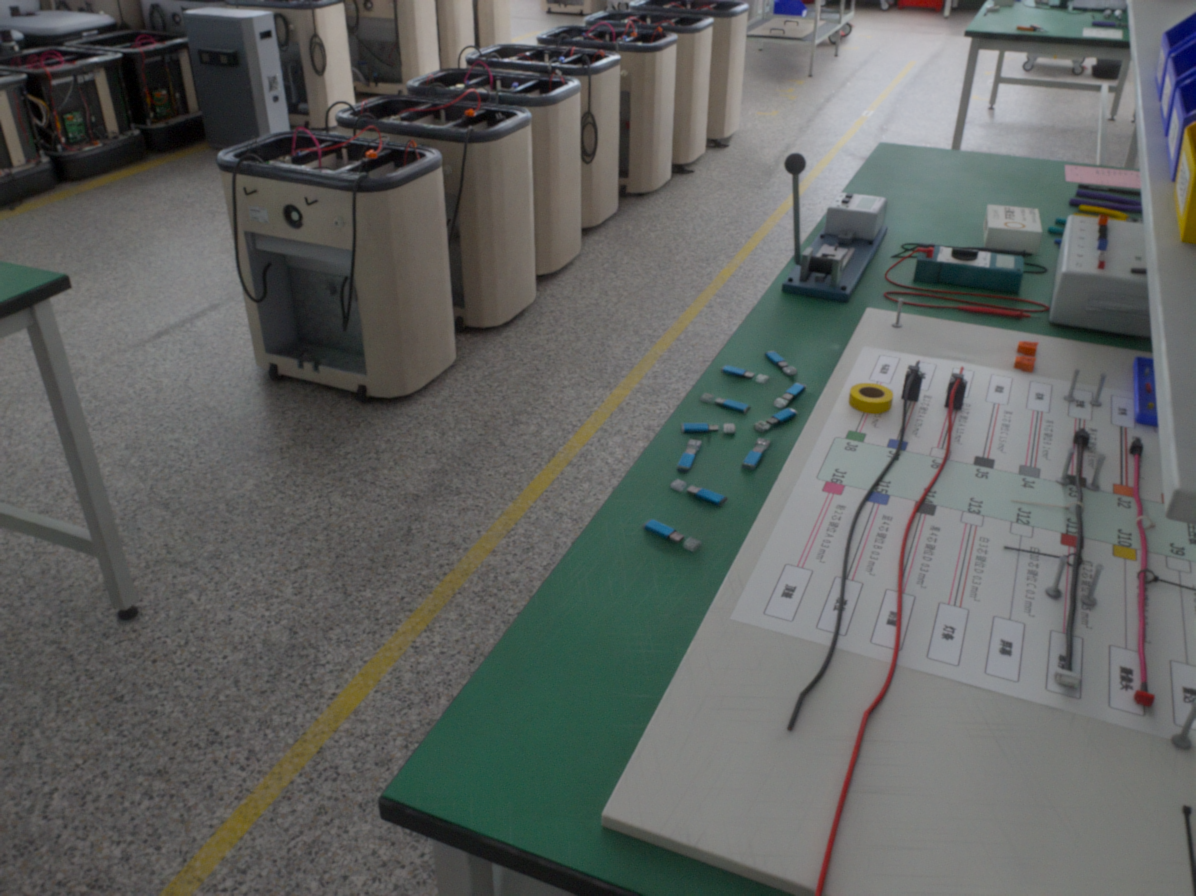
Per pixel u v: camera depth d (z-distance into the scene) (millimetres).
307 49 5744
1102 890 791
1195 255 828
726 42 5526
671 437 1409
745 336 1692
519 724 955
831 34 8508
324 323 3297
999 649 1023
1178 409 606
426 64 6680
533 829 855
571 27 5003
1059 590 1099
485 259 3452
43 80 4902
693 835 833
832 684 981
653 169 4883
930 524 1208
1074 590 1095
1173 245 848
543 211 3881
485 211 3369
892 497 1257
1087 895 787
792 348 1654
